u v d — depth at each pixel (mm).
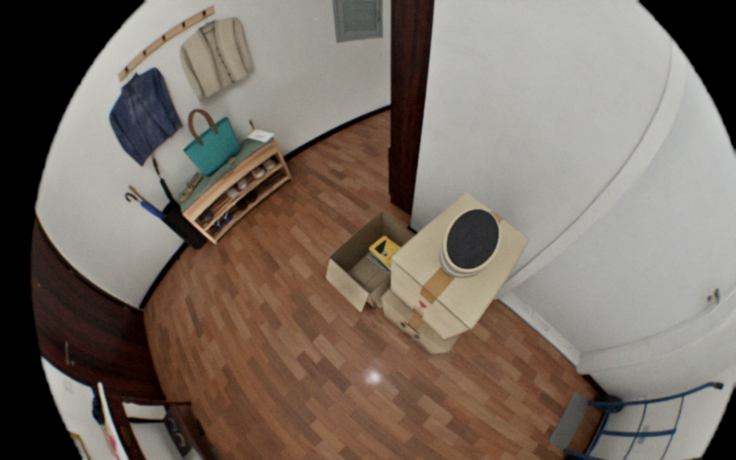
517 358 968
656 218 257
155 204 832
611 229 448
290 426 805
